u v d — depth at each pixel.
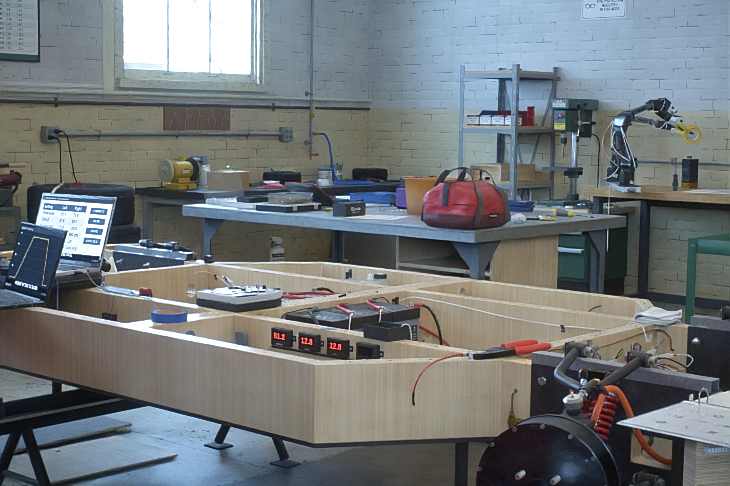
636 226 8.589
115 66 8.257
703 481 2.287
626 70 8.563
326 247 9.908
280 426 2.984
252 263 4.874
